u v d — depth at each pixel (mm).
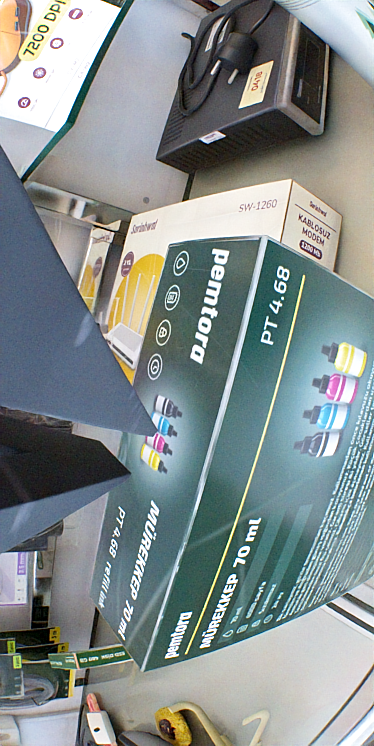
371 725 312
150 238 383
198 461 107
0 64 251
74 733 595
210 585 118
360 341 132
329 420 131
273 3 265
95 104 411
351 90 275
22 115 308
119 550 136
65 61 271
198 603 118
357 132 272
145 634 115
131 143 451
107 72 405
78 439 71
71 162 417
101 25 246
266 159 365
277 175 350
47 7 214
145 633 115
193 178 470
